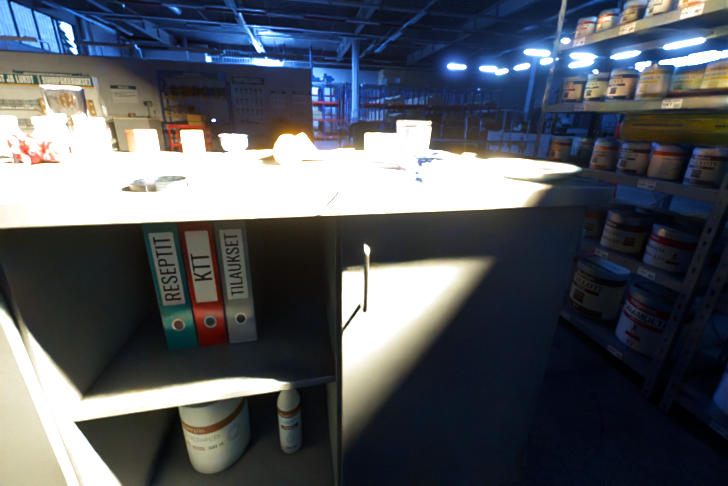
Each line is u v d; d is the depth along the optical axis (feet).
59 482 2.009
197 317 2.547
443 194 1.829
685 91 4.338
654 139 7.148
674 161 4.226
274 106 31.513
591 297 5.617
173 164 2.503
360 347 2.181
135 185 1.576
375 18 52.810
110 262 2.504
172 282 2.413
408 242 1.999
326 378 2.367
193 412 2.811
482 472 2.951
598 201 2.091
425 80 58.413
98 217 1.481
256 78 30.253
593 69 75.310
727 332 6.062
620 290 5.432
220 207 1.585
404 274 2.069
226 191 1.658
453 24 54.951
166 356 2.524
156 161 2.643
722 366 4.640
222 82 29.950
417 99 64.428
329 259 2.475
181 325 2.539
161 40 62.048
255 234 2.885
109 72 27.865
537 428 4.056
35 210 1.417
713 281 3.719
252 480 3.018
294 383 2.318
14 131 2.658
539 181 2.170
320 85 58.006
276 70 30.598
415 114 59.671
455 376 2.471
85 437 2.146
